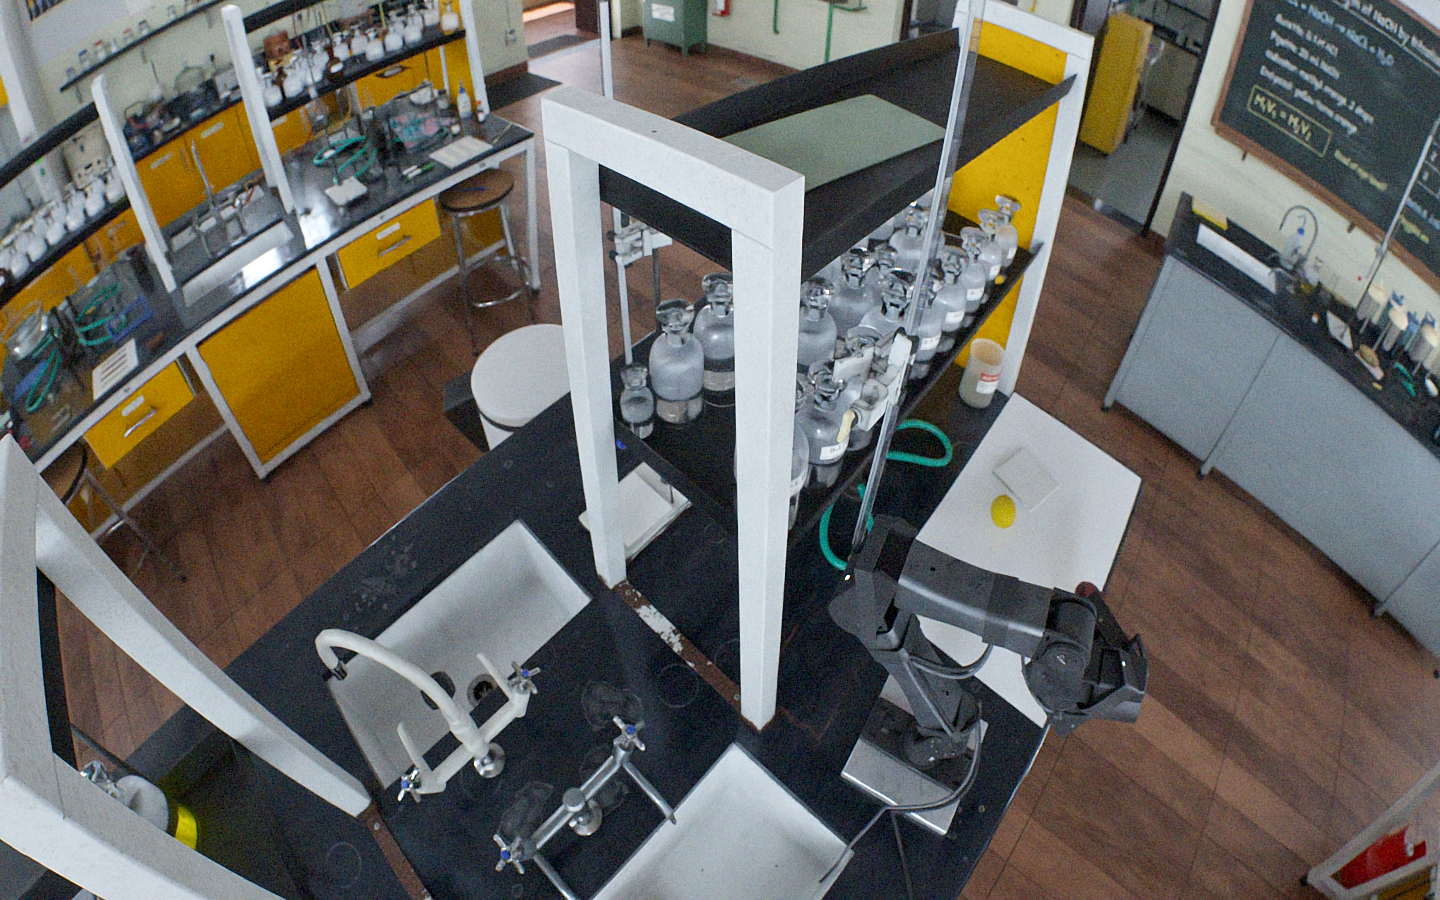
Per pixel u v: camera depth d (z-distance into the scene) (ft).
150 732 4.959
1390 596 5.696
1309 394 5.954
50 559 0.954
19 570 0.707
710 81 16.750
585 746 3.040
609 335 9.332
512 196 12.195
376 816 2.673
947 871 2.636
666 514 3.861
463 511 3.946
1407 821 4.112
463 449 7.858
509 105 15.752
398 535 3.800
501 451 4.280
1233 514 7.375
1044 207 3.794
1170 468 7.921
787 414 1.830
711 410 2.960
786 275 1.521
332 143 7.845
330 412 7.791
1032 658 2.032
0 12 4.679
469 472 4.153
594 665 3.331
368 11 12.284
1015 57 3.418
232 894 0.905
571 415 4.511
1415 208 7.021
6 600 0.622
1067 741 5.552
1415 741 4.739
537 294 9.955
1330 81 7.473
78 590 1.050
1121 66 13.778
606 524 3.178
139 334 5.240
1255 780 4.976
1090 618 1.940
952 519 3.997
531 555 4.156
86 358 5.007
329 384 7.508
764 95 2.479
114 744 4.747
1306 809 4.620
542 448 4.307
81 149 7.783
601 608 3.556
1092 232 12.263
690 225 1.787
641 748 2.663
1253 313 6.194
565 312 2.310
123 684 5.235
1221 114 9.660
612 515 3.180
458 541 3.798
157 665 1.351
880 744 2.992
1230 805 4.857
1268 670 5.806
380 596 3.510
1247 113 9.206
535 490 4.076
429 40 7.650
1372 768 4.699
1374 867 3.554
